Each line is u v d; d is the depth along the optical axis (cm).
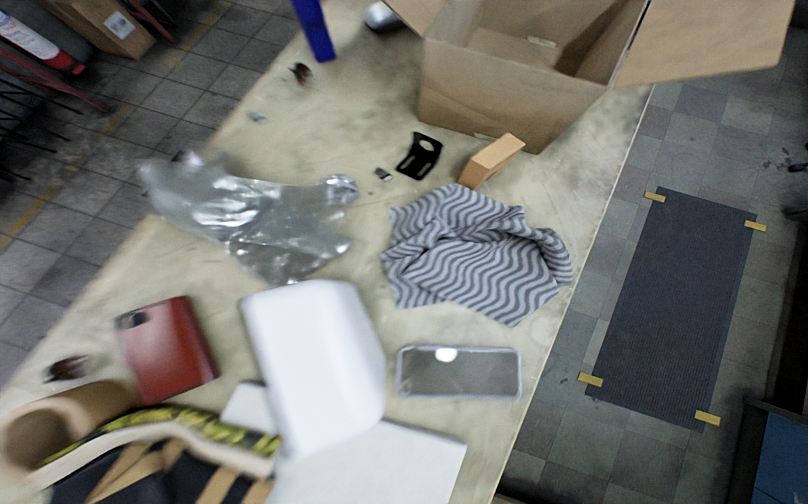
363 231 33.8
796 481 91.8
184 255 32.6
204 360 28.5
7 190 129.6
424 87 30.8
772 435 101.8
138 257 32.5
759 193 136.9
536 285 30.9
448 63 26.5
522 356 30.7
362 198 34.8
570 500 104.8
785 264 128.5
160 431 27.1
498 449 28.5
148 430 26.3
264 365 16.1
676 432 111.0
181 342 28.4
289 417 15.4
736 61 19.7
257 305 16.9
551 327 31.5
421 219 31.4
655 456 108.9
